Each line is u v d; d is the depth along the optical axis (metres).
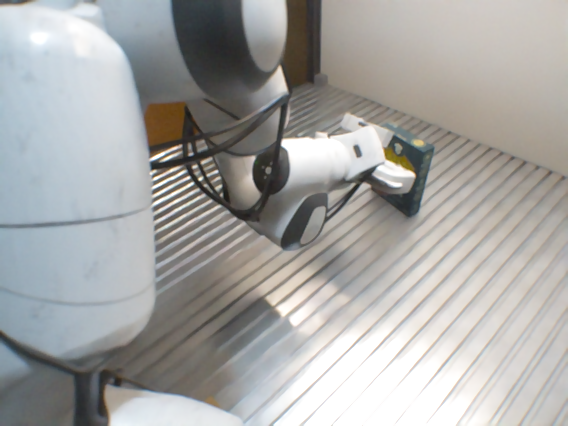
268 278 0.857
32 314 0.200
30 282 0.197
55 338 0.206
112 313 0.222
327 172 0.577
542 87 0.973
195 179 0.539
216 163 0.594
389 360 0.693
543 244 0.870
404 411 0.630
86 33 0.202
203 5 0.219
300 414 0.635
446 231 0.914
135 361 0.719
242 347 0.727
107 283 0.216
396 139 0.880
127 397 0.280
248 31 0.234
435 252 0.869
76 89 0.194
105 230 0.211
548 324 0.726
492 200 0.982
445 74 1.146
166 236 0.955
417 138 0.865
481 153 1.131
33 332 0.202
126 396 0.281
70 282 0.204
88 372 0.214
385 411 0.631
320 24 1.396
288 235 0.589
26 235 0.192
